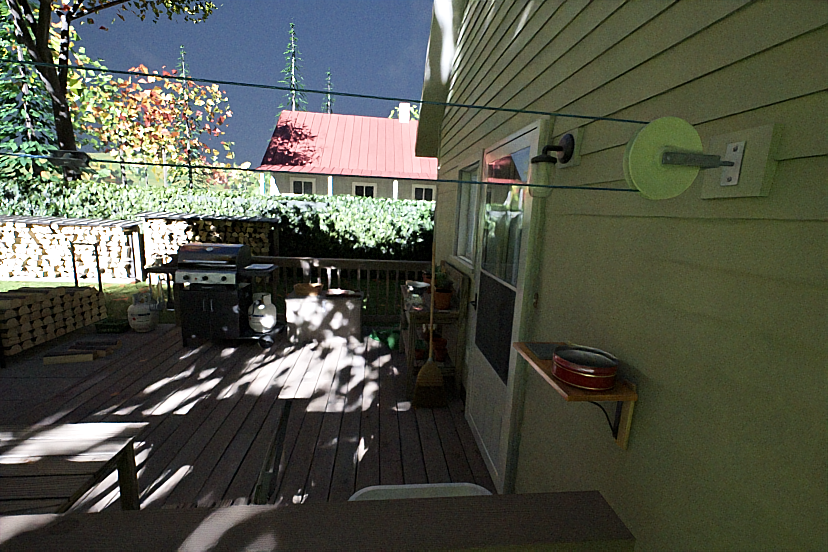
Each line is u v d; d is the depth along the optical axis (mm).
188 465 2281
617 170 1222
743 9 817
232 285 4238
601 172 1310
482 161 2771
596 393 1069
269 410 2940
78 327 4222
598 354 1222
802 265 684
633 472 1111
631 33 1176
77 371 3432
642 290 1090
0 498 1090
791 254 704
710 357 865
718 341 850
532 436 1822
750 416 772
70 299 4101
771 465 733
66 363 3585
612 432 1170
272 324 4346
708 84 897
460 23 3744
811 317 669
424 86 4326
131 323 4445
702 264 891
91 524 756
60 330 3974
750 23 796
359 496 1206
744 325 786
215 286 4025
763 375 747
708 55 894
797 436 687
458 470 2352
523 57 2068
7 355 3452
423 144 5068
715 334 859
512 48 2250
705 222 896
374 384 3457
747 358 782
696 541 890
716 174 842
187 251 3986
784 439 707
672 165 773
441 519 810
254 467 2291
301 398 3141
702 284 896
